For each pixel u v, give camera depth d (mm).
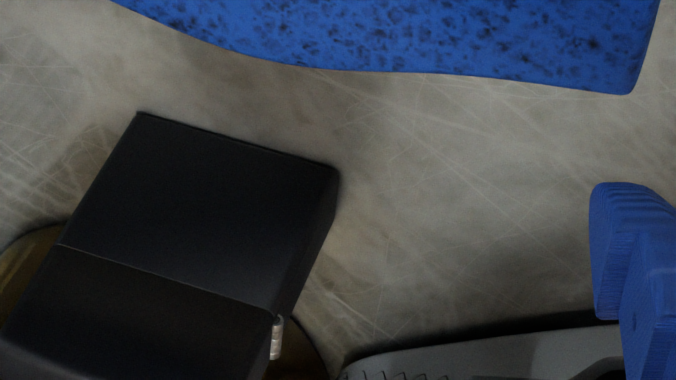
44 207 270
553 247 235
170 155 236
